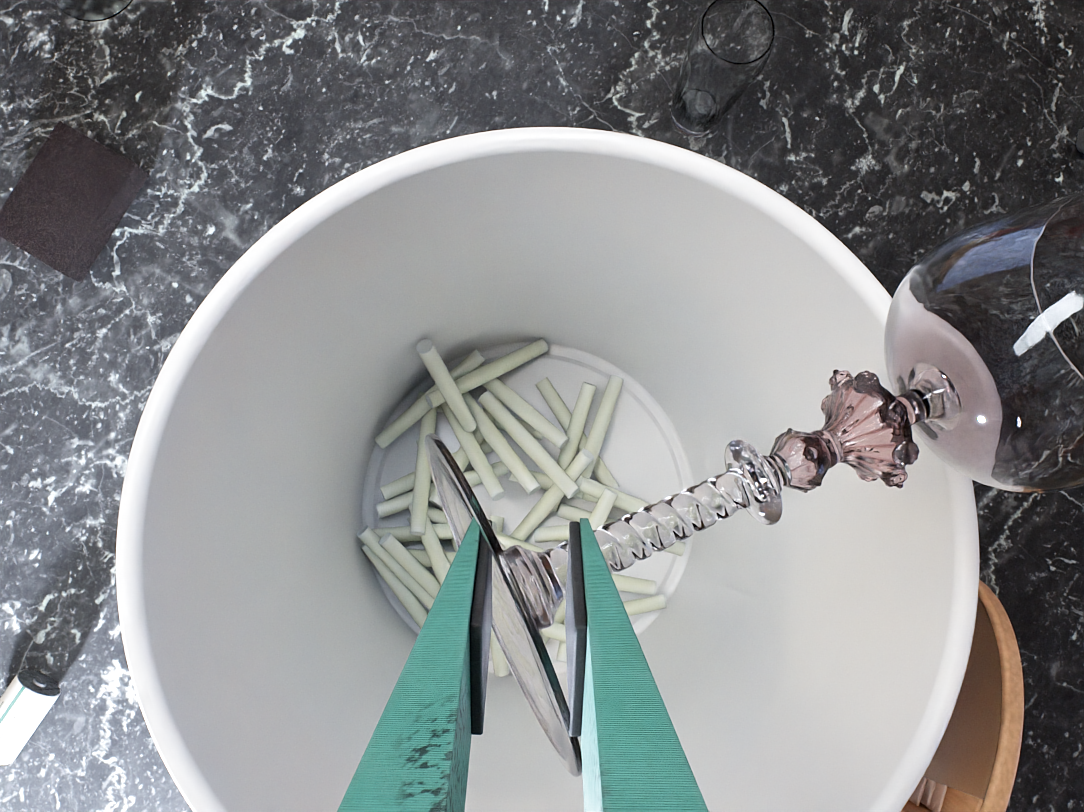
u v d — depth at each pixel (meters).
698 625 0.565
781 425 0.451
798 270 0.332
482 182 0.332
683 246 0.378
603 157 0.312
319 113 0.676
